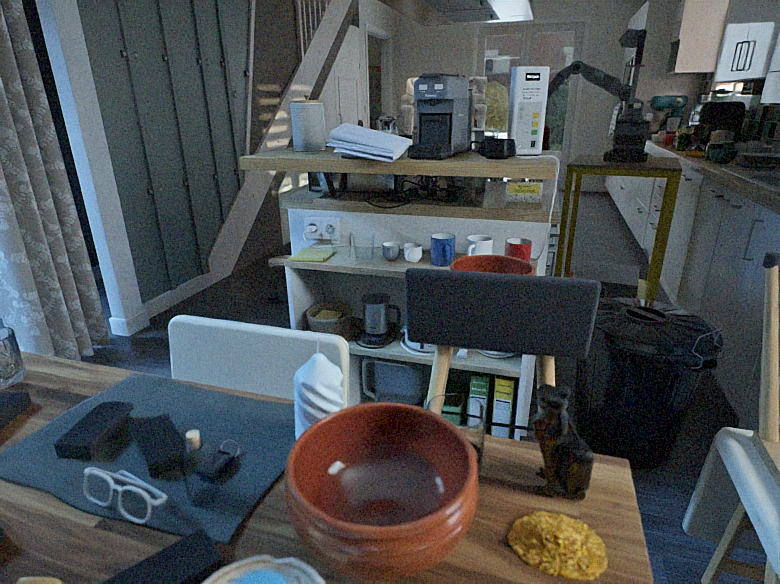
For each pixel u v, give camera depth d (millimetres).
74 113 2378
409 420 643
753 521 929
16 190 2140
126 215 2803
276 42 4140
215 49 3388
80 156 2461
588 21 6270
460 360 1633
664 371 1552
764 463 1027
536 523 581
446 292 1046
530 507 619
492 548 563
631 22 5879
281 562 485
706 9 4393
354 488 624
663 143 3716
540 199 1727
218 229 3617
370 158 1424
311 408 673
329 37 5009
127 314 2792
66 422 792
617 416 1683
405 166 1425
